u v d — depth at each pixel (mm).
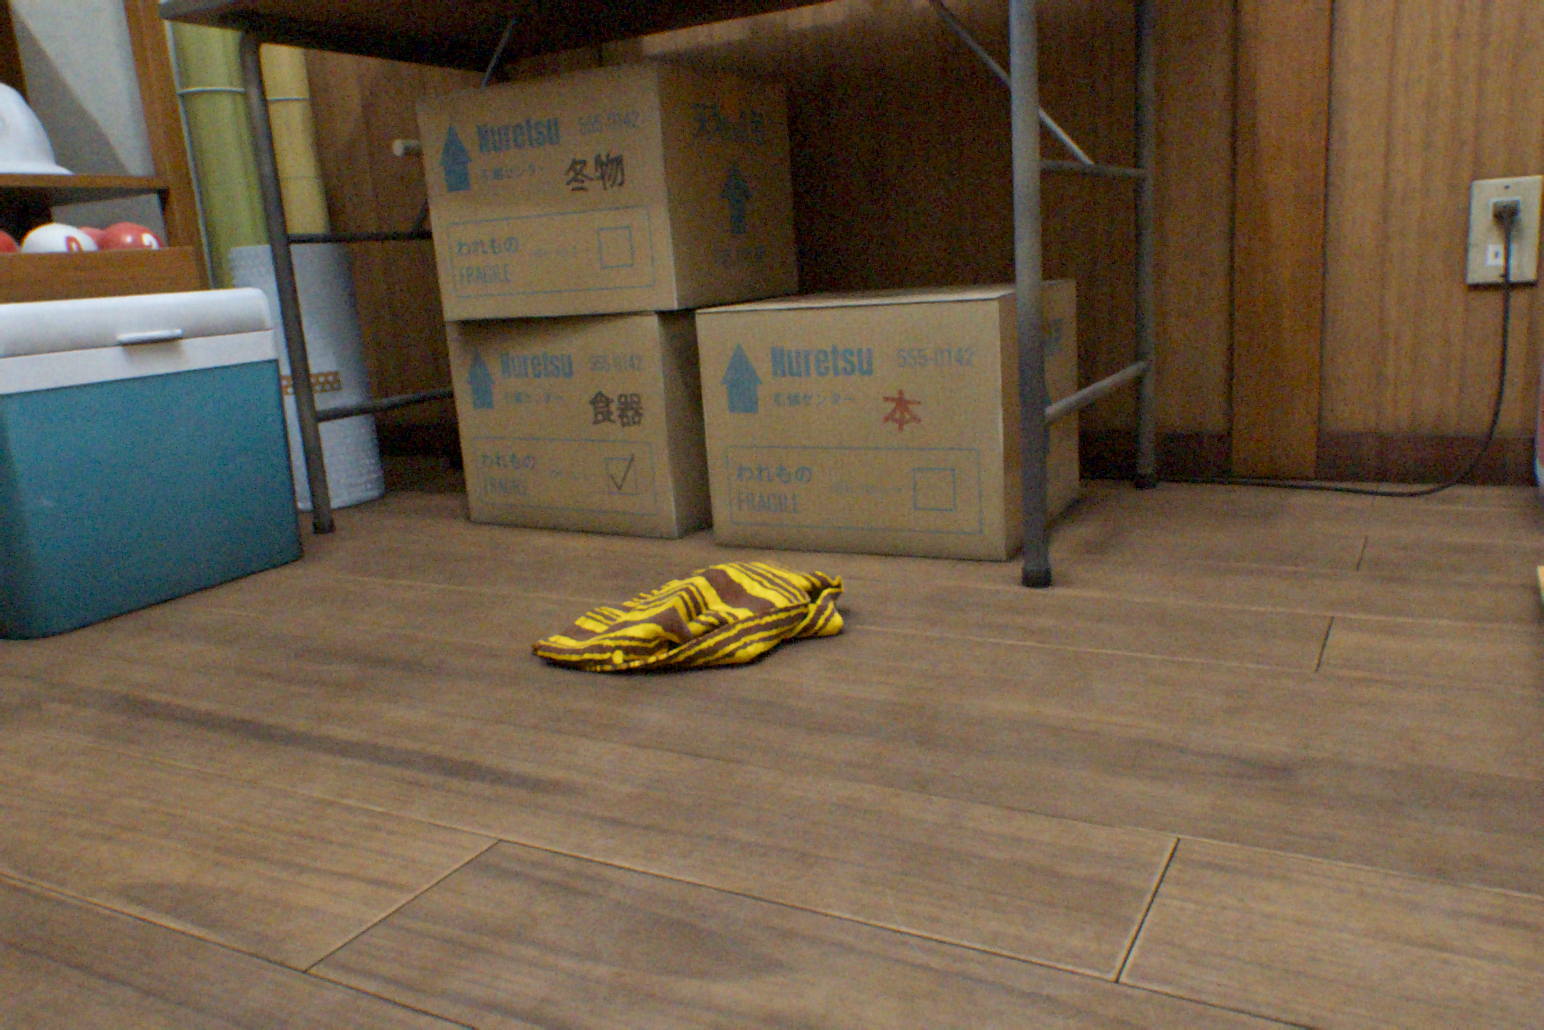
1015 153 1188
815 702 999
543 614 1309
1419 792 775
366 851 796
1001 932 651
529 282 1626
